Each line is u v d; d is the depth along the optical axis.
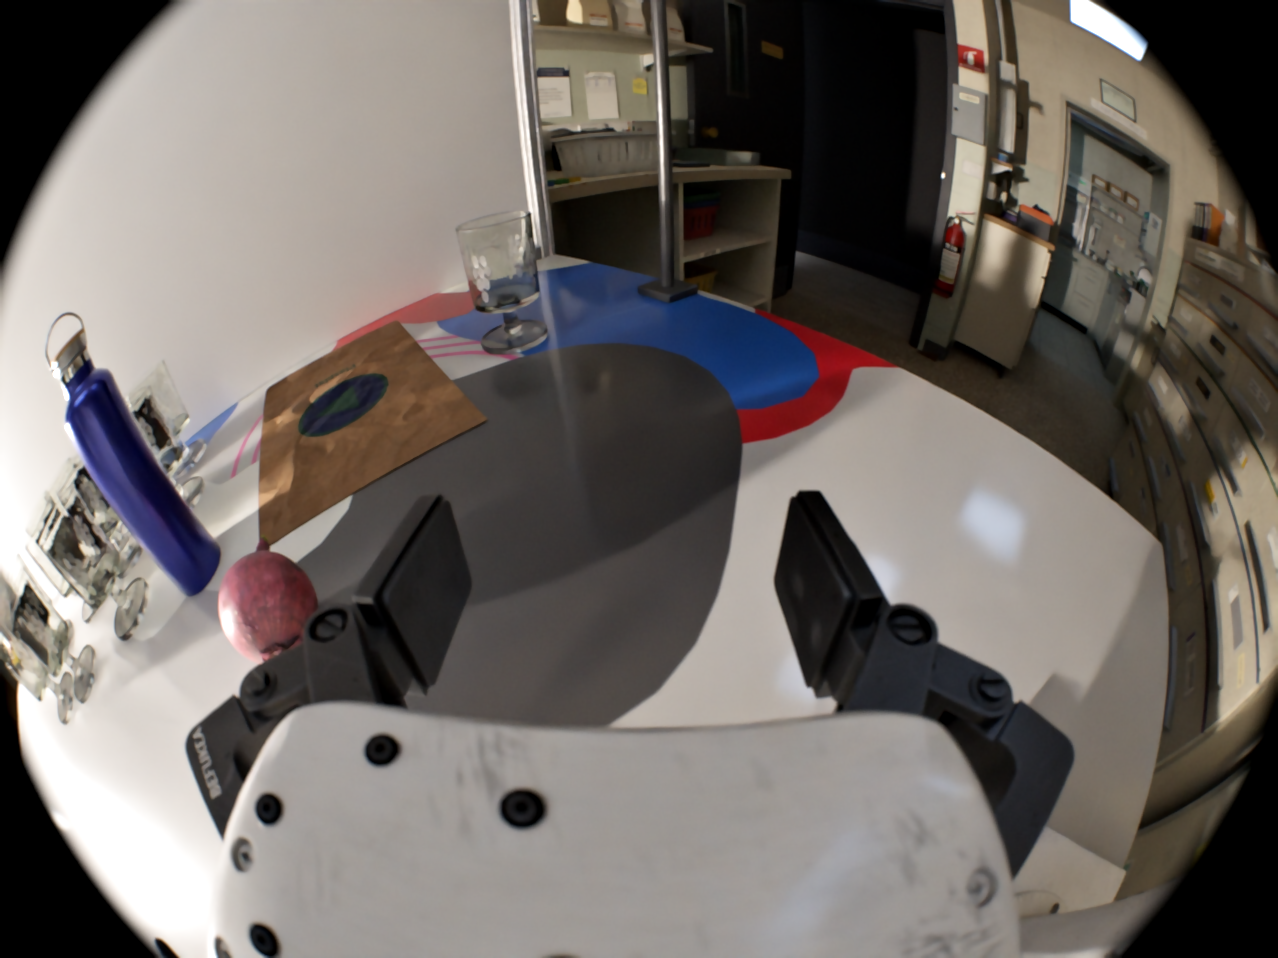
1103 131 1.196
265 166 0.329
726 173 1.065
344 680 0.056
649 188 1.109
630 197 1.180
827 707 0.193
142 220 0.202
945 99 1.633
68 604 0.180
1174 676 0.299
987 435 0.342
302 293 0.492
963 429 0.349
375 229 0.527
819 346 0.458
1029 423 1.617
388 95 0.395
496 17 0.397
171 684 0.173
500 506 0.303
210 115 0.195
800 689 0.202
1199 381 0.443
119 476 0.150
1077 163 1.933
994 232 1.493
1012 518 0.268
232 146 0.263
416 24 0.327
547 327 0.512
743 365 0.427
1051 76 0.786
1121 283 1.718
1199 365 0.439
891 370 0.423
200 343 0.388
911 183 2.321
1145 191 1.243
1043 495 0.281
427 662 0.086
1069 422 1.634
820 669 0.082
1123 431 1.589
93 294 0.176
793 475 0.313
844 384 0.401
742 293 1.664
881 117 2.119
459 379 0.436
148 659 0.181
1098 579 0.211
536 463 0.334
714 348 0.454
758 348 0.453
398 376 0.454
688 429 0.355
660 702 0.203
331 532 0.290
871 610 0.071
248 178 0.319
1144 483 0.813
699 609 0.241
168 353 0.346
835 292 2.685
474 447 0.352
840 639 0.077
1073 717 0.147
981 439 0.338
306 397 0.450
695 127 1.444
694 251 1.269
